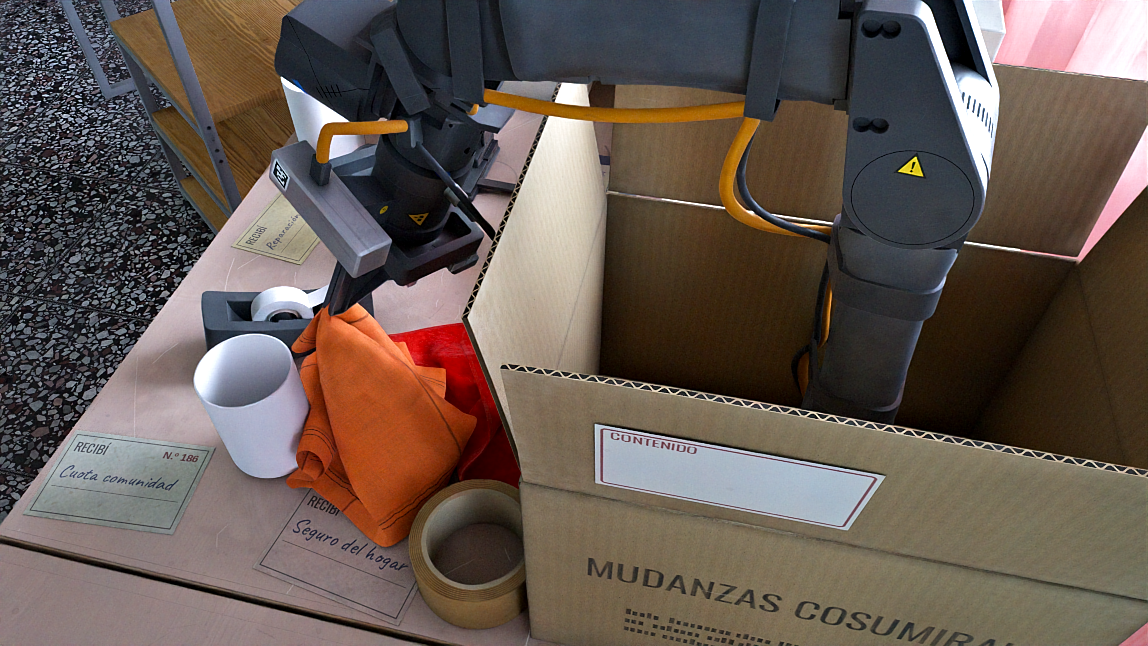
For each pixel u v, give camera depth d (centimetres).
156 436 76.4
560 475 45.8
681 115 42.8
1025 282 62.5
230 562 68.5
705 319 72.5
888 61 35.7
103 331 183.4
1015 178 57.1
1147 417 48.4
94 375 175.6
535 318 48.8
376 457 70.0
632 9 40.6
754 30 38.8
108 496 72.2
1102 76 52.0
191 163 182.0
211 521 70.9
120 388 79.8
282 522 70.9
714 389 79.0
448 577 67.8
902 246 41.9
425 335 84.1
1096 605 44.7
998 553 42.3
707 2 39.2
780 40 38.2
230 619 65.5
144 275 194.5
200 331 84.5
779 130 58.4
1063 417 58.2
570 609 59.1
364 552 69.1
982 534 40.8
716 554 49.3
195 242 201.8
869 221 41.6
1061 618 46.4
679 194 63.3
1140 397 49.5
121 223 206.0
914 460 36.2
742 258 66.5
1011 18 107.9
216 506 71.8
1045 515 37.9
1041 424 61.5
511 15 42.8
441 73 48.3
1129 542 38.4
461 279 89.5
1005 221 59.3
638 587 54.6
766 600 52.2
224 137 186.6
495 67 46.6
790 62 39.0
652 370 78.9
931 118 36.7
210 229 204.8
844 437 35.9
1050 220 58.5
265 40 171.6
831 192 60.6
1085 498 35.9
